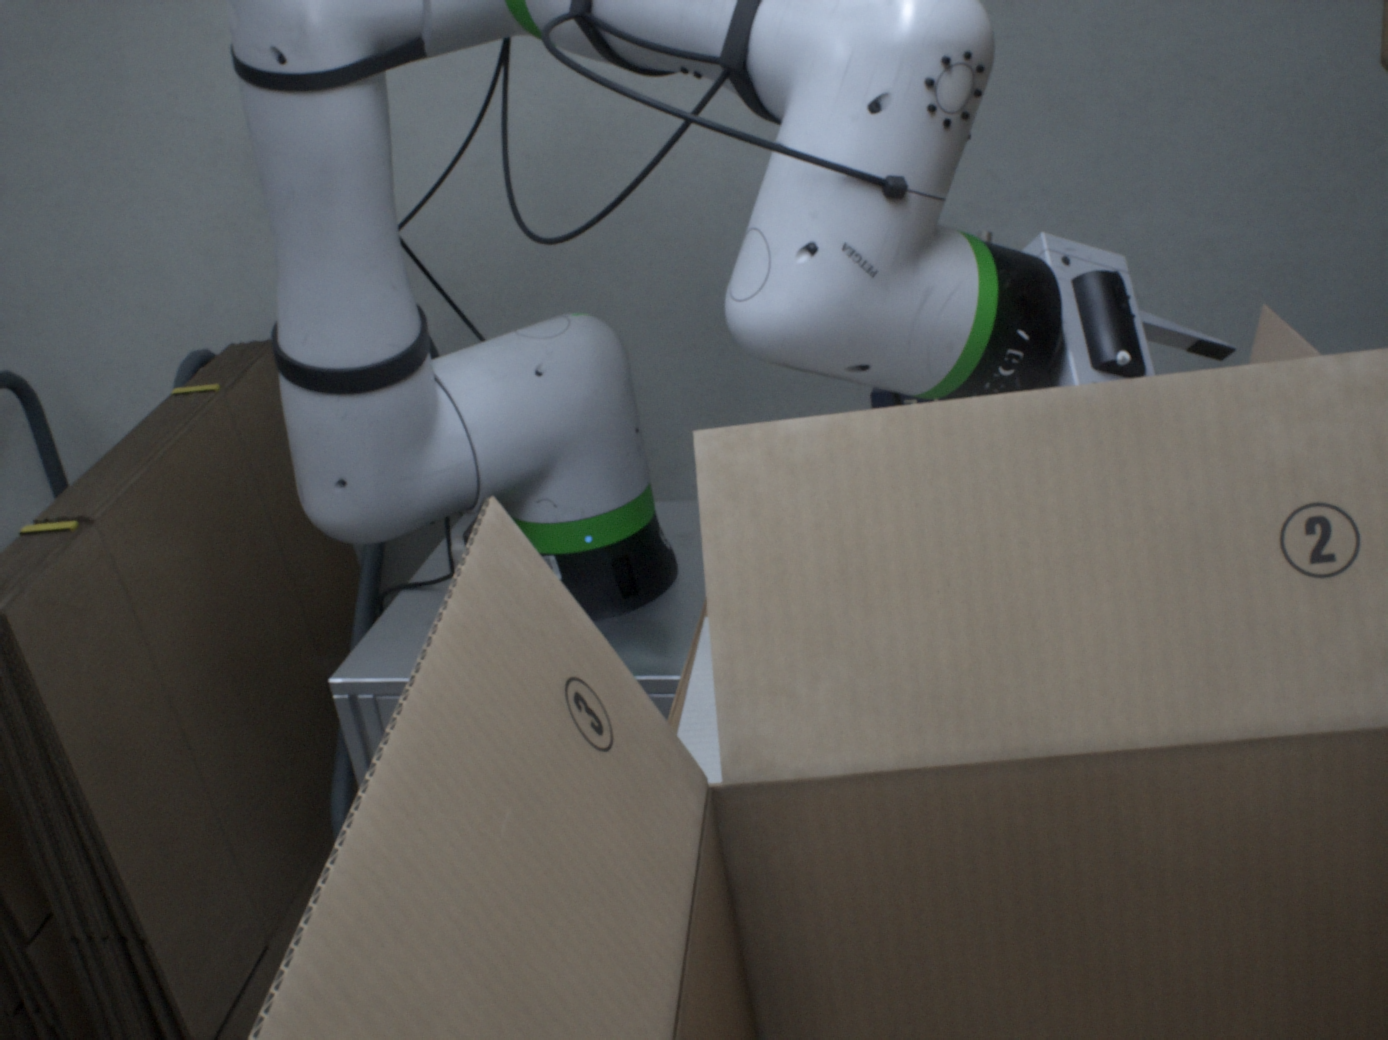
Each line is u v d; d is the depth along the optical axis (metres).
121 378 2.140
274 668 1.903
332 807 1.671
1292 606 0.655
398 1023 0.430
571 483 1.555
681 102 1.888
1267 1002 0.698
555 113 1.914
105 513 1.634
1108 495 0.674
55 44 1.969
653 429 2.059
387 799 0.474
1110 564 0.669
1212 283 1.883
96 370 2.140
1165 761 0.656
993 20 1.802
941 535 0.681
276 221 1.335
